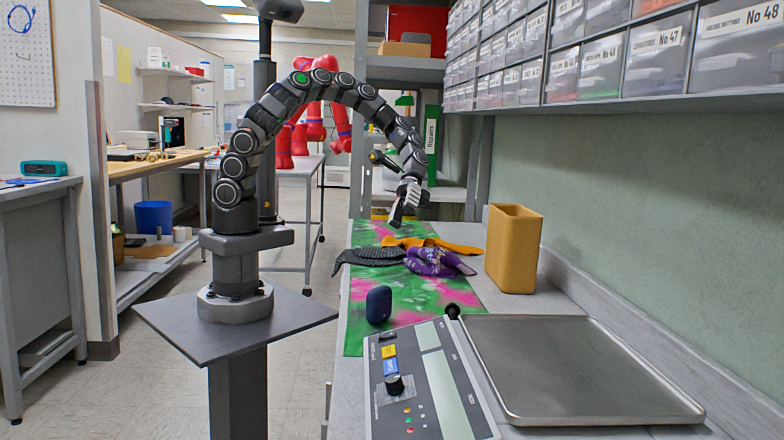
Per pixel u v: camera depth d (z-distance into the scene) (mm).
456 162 1989
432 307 791
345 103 1081
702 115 564
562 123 962
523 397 416
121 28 3632
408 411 425
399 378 458
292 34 7953
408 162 1005
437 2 2210
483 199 1484
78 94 1997
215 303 970
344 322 718
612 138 769
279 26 7913
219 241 954
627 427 394
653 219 654
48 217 1937
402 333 576
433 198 1488
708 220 549
